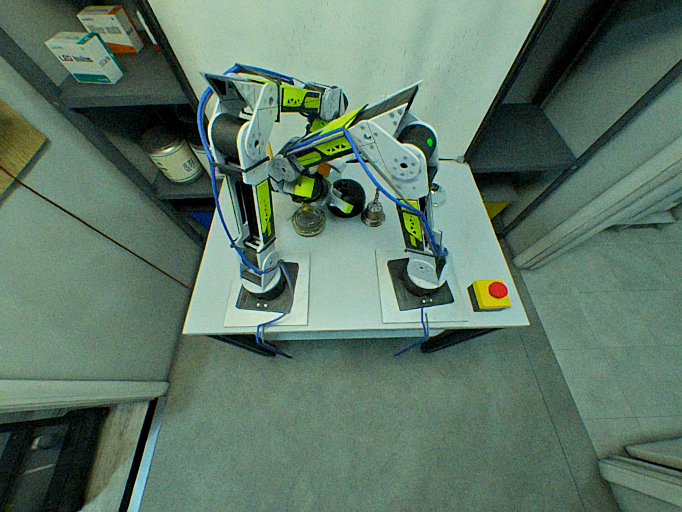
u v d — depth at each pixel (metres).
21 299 0.683
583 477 1.034
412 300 0.620
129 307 1.033
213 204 1.258
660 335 1.293
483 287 0.602
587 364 1.235
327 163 0.557
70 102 0.734
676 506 0.815
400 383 1.212
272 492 1.030
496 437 1.103
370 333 1.098
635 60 0.880
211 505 1.015
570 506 0.993
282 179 0.525
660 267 1.474
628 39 0.898
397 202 0.360
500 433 1.110
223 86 0.327
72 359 0.807
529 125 1.131
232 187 0.425
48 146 0.762
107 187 0.954
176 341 1.320
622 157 0.931
